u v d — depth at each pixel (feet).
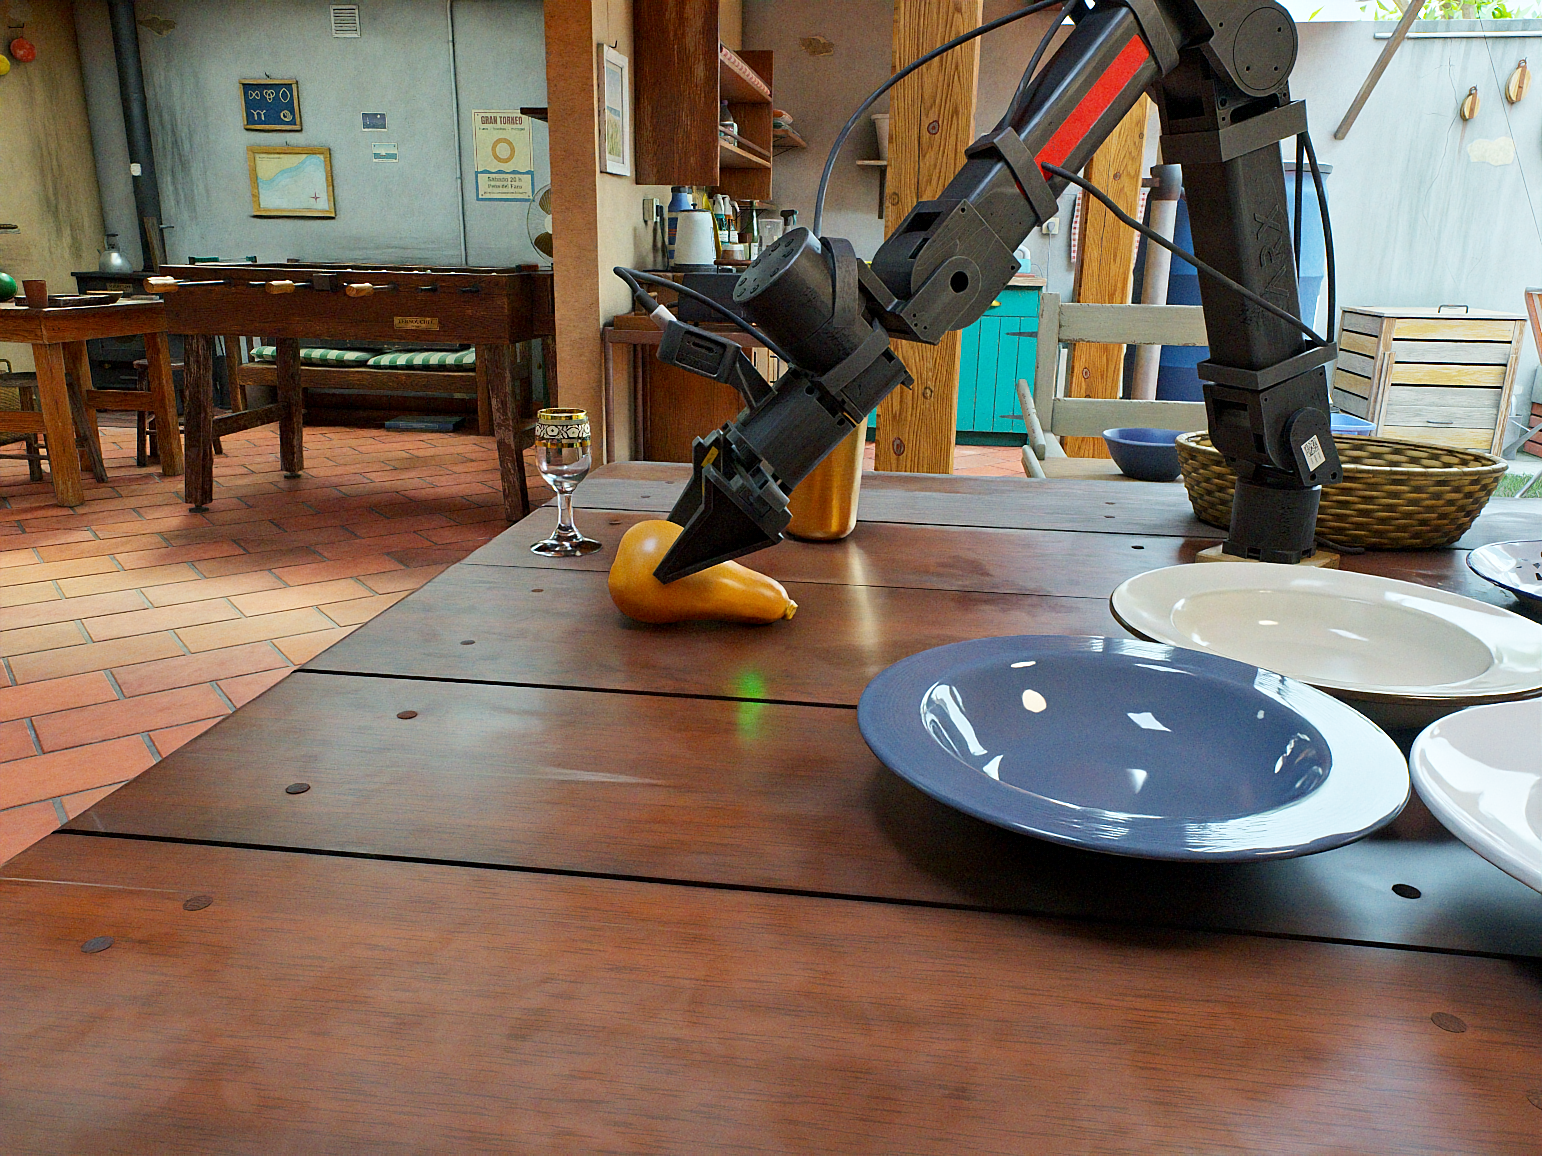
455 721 1.985
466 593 2.687
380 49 20.928
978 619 2.569
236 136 21.698
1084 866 1.559
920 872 1.536
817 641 2.408
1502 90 18.834
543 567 2.919
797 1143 1.072
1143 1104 1.129
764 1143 1.071
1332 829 1.373
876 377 2.354
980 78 19.770
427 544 12.958
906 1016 1.249
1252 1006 1.278
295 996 1.265
